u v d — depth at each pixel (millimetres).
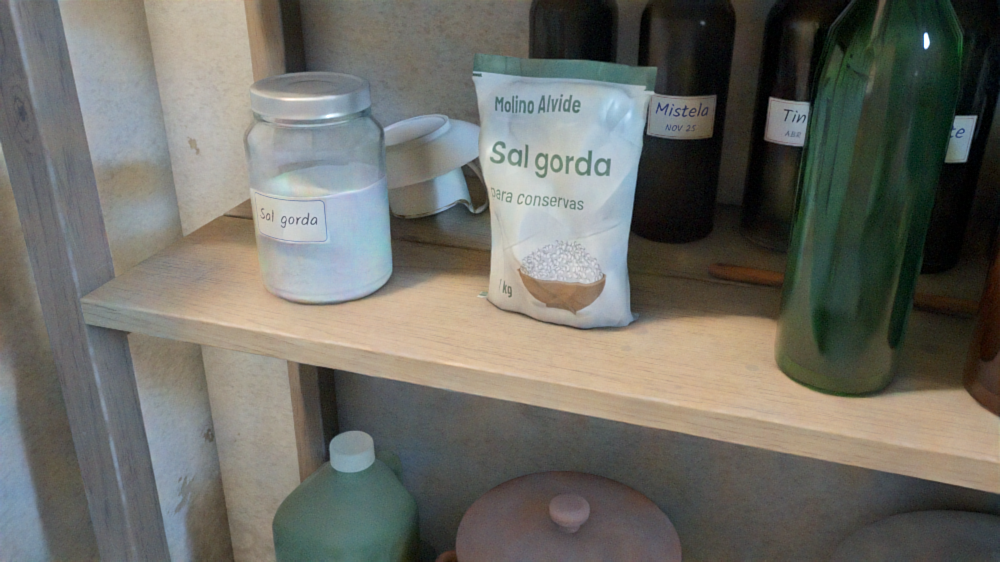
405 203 795
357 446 923
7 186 836
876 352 600
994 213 786
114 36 938
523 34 853
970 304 639
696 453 980
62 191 644
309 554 894
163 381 1090
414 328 629
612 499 871
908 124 667
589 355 596
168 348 1090
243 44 954
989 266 722
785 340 614
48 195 642
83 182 662
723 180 849
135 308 658
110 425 725
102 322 674
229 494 1248
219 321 639
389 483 938
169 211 1057
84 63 904
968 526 844
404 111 925
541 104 578
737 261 731
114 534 776
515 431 1047
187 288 686
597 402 563
